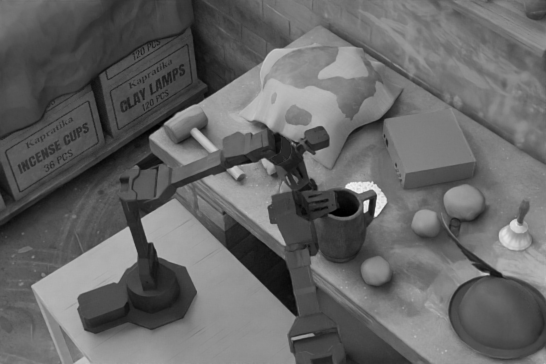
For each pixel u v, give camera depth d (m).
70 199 3.429
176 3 3.174
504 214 2.362
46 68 2.944
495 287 2.052
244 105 2.644
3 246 3.287
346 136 2.514
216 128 2.584
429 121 2.492
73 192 3.452
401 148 2.427
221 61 3.543
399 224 2.346
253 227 2.385
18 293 3.151
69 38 2.920
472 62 2.499
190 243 2.471
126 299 2.290
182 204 2.757
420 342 2.115
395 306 2.181
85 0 2.899
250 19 3.213
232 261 2.429
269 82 2.557
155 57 3.315
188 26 3.278
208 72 3.669
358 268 2.256
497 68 2.435
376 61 2.761
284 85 2.526
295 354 1.753
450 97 2.653
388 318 2.159
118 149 3.596
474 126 2.574
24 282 3.182
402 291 2.209
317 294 2.970
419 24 2.574
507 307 2.047
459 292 2.200
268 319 2.308
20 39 2.804
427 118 2.499
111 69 3.176
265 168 2.480
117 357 2.242
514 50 2.359
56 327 2.529
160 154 2.575
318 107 2.471
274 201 1.815
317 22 2.924
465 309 2.112
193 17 3.294
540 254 2.276
